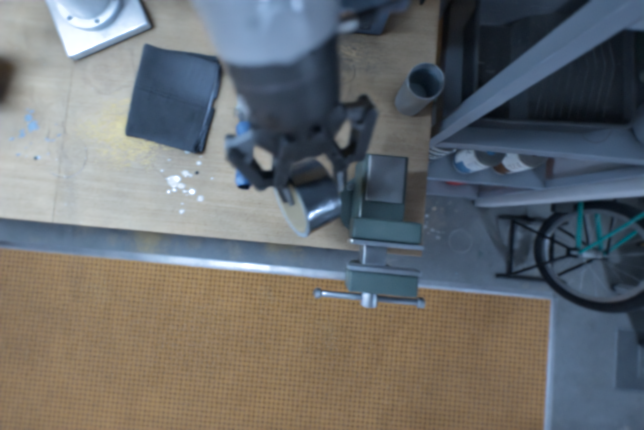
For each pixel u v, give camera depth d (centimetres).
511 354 130.3
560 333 131.2
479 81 52.8
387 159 34.2
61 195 44.4
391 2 13.4
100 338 131.5
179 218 44.2
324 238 43.9
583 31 22.4
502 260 132.8
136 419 129.8
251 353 130.8
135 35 45.5
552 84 49.4
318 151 20.7
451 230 133.5
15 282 132.8
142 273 132.7
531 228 123.2
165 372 130.6
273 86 12.4
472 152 77.5
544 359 130.1
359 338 130.9
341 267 133.0
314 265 133.1
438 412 129.3
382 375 130.1
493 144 52.5
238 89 13.8
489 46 53.0
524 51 51.0
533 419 128.9
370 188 34.1
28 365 131.1
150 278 132.6
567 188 85.1
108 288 132.5
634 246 132.8
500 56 52.9
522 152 54.1
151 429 129.5
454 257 132.9
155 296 132.2
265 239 44.0
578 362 130.5
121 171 44.5
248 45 10.8
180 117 43.9
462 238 133.3
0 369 131.1
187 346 131.1
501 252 132.9
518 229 133.4
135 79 43.4
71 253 133.2
